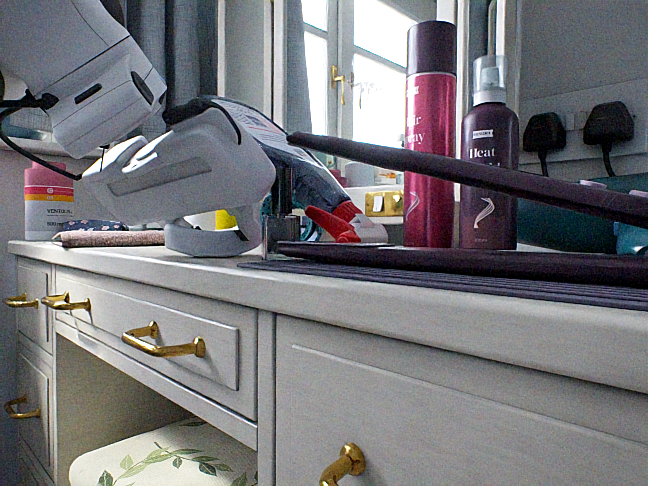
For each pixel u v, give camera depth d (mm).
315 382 271
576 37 563
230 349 336
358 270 273
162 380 424
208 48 1165
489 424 194
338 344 261
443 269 257
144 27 981
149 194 413
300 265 308
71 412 696
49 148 979
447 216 440
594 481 166
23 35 300
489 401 195
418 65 439
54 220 835
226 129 338
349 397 252
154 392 790
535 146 573
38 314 736
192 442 663
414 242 444
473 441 200
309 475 276
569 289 194
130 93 295
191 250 414
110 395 737
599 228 399
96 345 551
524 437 184
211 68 1164
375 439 239
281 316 298
